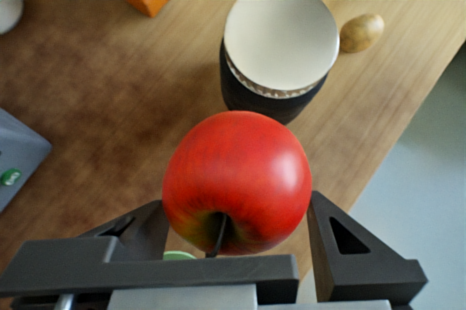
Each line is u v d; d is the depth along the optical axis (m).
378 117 0.344
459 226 1.238
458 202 1.253
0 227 0.307
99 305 0.083
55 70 0.335
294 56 0.225
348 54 0.354
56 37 0.341
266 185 0.097
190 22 0.351
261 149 0.102
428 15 0.367
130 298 0.073
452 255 1.218
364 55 0.355
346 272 0.096
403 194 1.248
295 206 0.103
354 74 0.351
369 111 0.345
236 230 0.109
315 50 0.227
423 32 0.364
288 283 0.073
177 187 0.106
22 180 0.297
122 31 0.346
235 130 0.107
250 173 0.097
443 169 1.272
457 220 1.241
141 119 0.331
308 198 0.113
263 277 0.072
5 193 0.286
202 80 0.341
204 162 0.100
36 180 0.316
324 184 0.329
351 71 0.351
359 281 0.093
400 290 0.096
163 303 0.072
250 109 0.270
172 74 0.341
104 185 0.318
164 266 0.077
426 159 1.276
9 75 0.332
